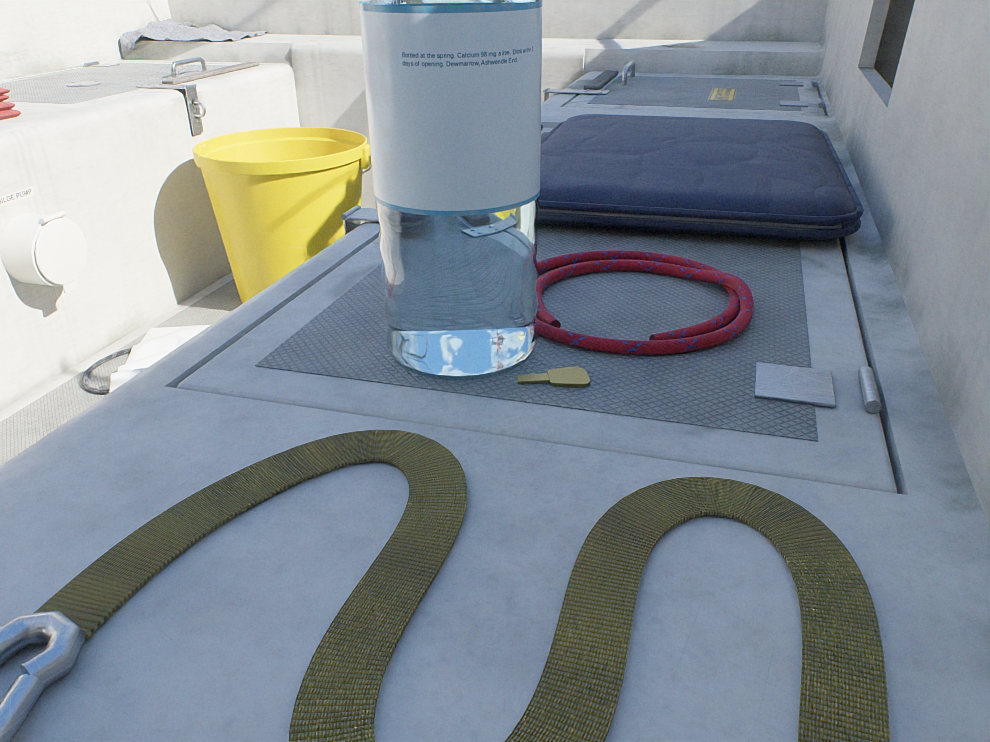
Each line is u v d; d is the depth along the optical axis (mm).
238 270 1442
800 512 337
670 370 458
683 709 255
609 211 663
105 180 1305
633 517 336
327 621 290
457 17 362
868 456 380
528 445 392
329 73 1774
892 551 320
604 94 1339
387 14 370
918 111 609
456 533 328
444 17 362
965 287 420
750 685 263
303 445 388
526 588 304
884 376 451
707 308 537
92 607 293
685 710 254
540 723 247
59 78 1609
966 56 500
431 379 452
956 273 440
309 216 1366
